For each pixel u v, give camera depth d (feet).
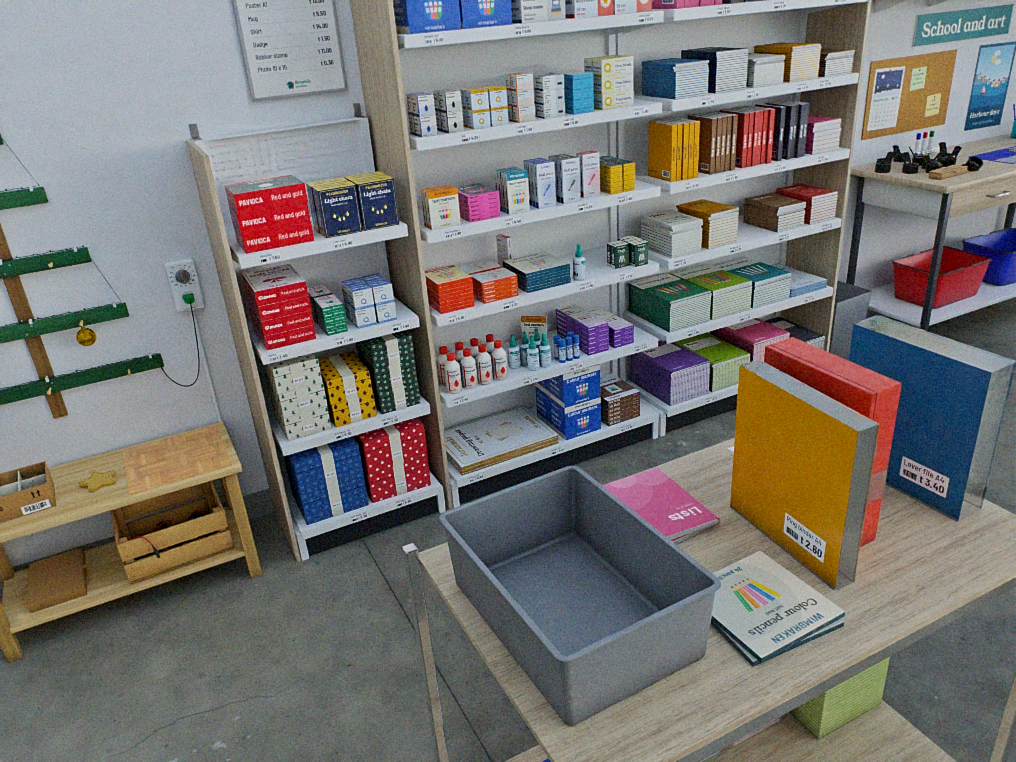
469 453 10.309
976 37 13.154
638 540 4.497
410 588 5.103
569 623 4.434
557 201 9.493
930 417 4.983
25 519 7.971
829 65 10.440
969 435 4.785
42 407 8.693
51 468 8.839
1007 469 10.228
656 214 10.771
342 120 8.889
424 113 8.221
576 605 4.558
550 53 9.720
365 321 8.773
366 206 8.303
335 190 8.093
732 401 11.981
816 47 10.234
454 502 10.224
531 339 9.949
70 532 9.337
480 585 4.339
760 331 12.021
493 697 7.494
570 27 8.534
